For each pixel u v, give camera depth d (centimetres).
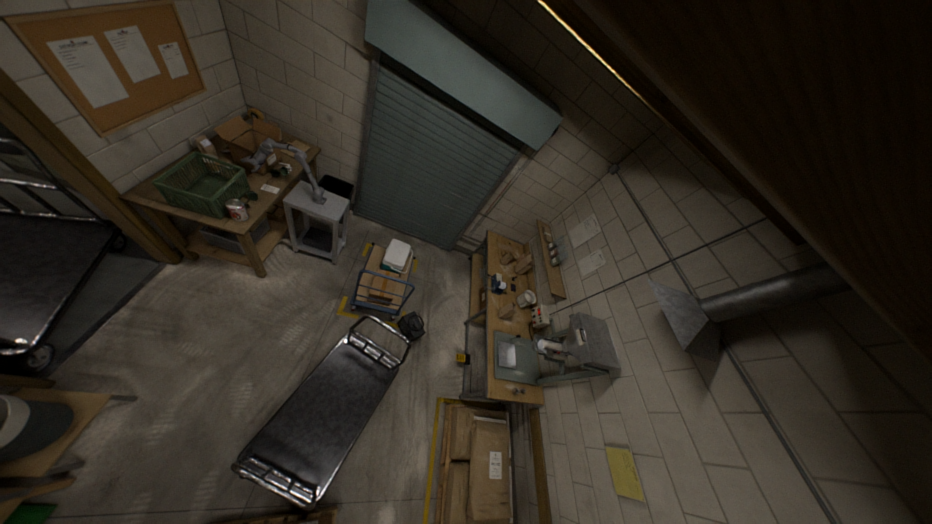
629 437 162.8
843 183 19.9
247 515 159.7
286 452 164.1
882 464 88.0
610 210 239.7
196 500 153.3
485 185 276.8
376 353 224.8
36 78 105.2
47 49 104.8
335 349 210.2
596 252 237.8
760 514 107.7
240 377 192.3
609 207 242.0
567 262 271.5
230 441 172.6
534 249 341.0
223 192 180.5
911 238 24.4
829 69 14.1
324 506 178.3
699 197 171.0
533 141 208.6
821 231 24.4
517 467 242.1
